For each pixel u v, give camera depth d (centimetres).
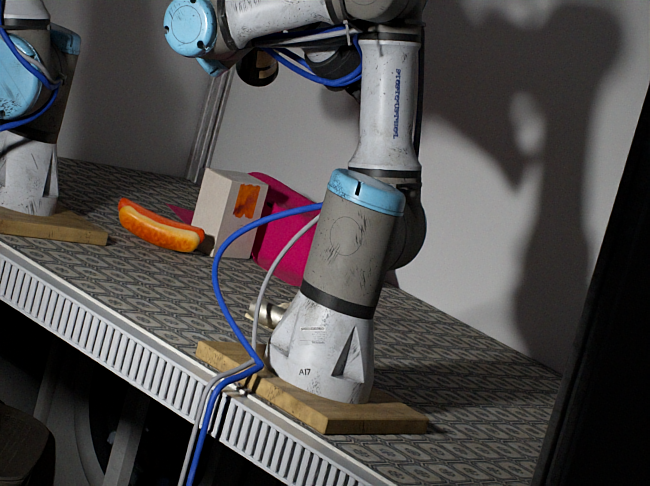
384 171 204.4
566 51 268.5
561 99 268.6
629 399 172.5
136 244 244.1
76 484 356.0
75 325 204.2
